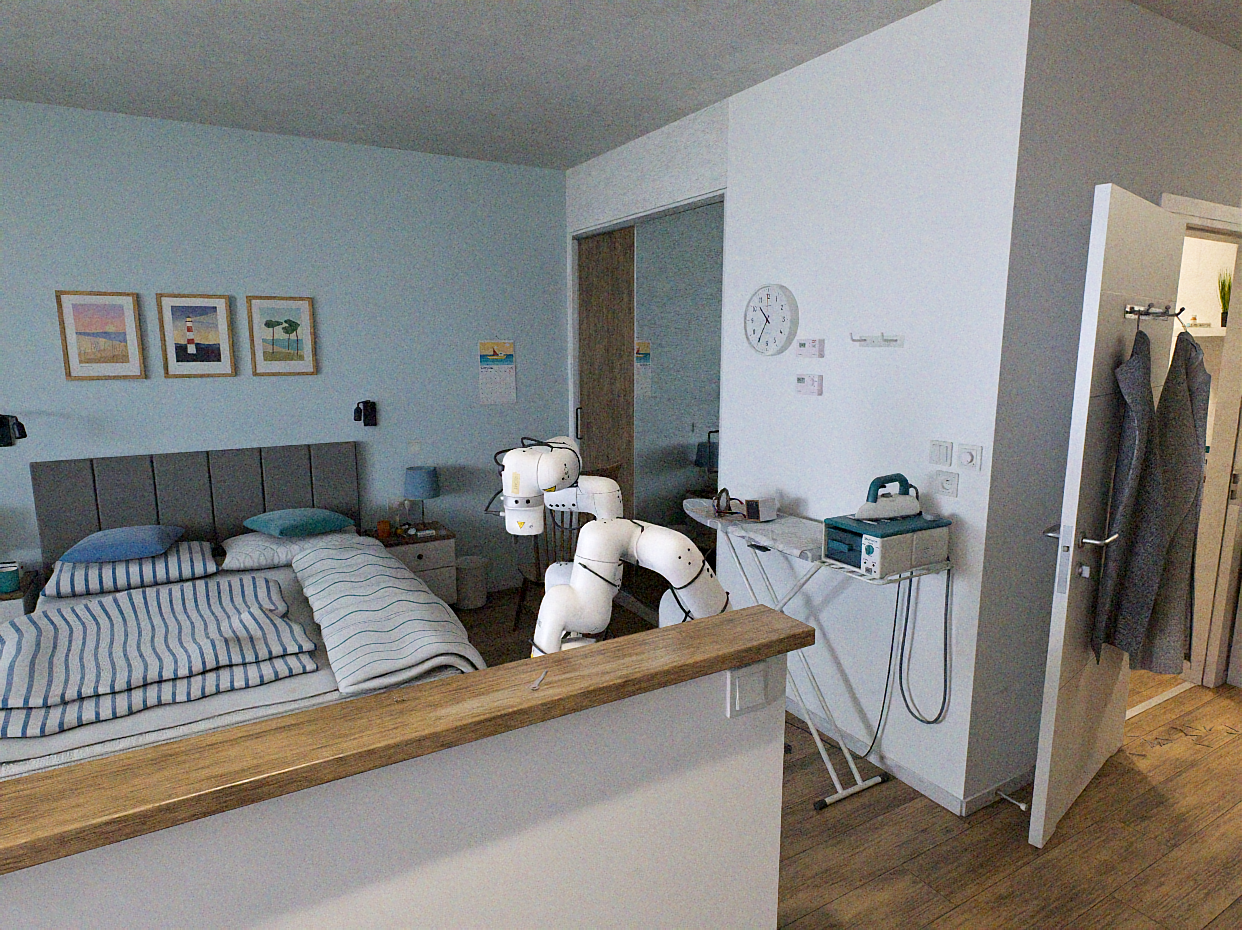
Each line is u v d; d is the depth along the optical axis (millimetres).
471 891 992
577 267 4688
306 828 866
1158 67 2467
